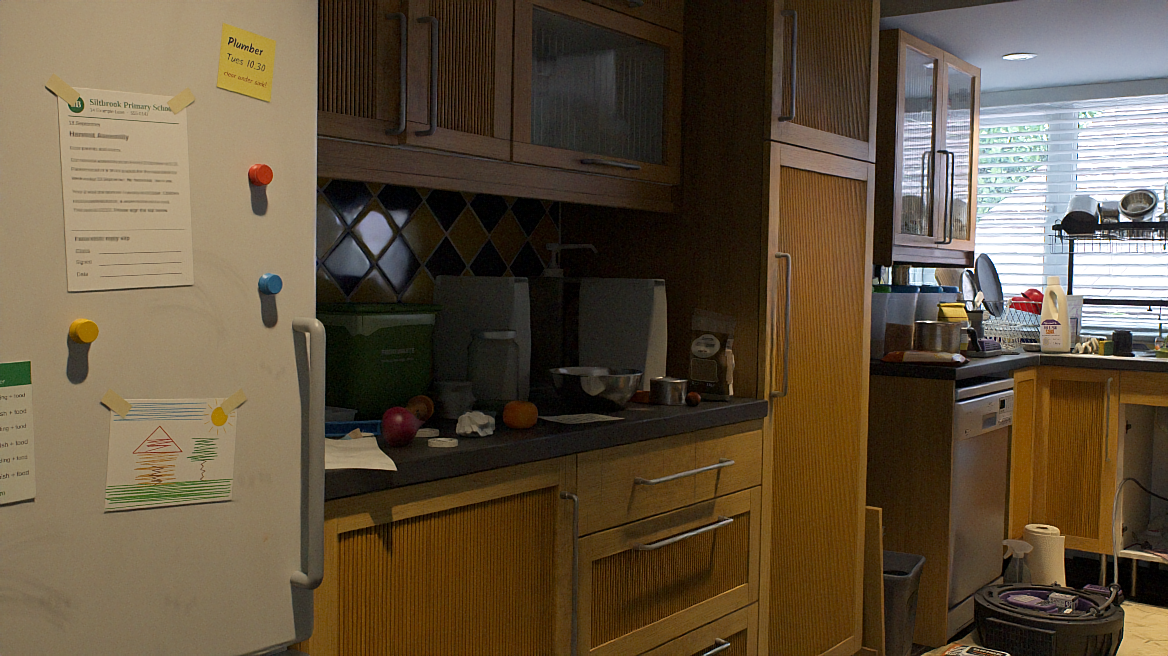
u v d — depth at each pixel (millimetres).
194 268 1285
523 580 1919
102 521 1208
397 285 2466
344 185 2336
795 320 2700
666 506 2263
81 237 1176
